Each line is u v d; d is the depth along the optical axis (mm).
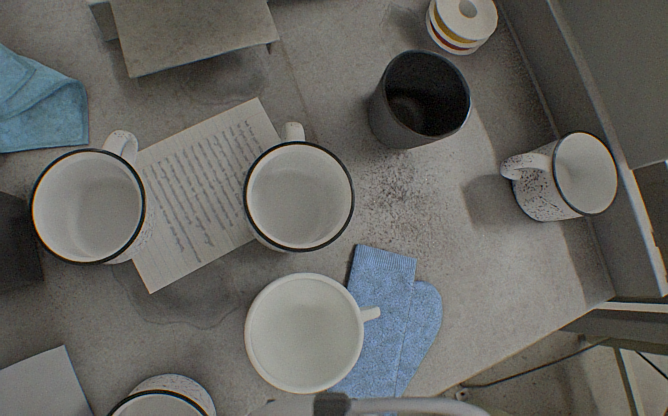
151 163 411
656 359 1532
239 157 431
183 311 399
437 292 450
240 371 402
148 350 387
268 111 445
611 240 493
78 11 415
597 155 451
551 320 484
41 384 295
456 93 416
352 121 463
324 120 457
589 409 1432
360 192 454
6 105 371
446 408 138
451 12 466
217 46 366
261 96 445
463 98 407
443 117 436
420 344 436
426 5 507
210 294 407
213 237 414
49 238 317
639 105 487
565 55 471
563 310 489
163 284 398
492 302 470
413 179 469
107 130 406
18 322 363
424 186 471
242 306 412
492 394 1357
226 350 403
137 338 386
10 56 374
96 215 387
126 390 377
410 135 387
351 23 481
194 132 424
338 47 473
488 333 464
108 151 330
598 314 687
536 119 518
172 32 359
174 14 361
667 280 593
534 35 504
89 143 401
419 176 471
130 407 367
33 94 380
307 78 459
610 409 1453
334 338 408
